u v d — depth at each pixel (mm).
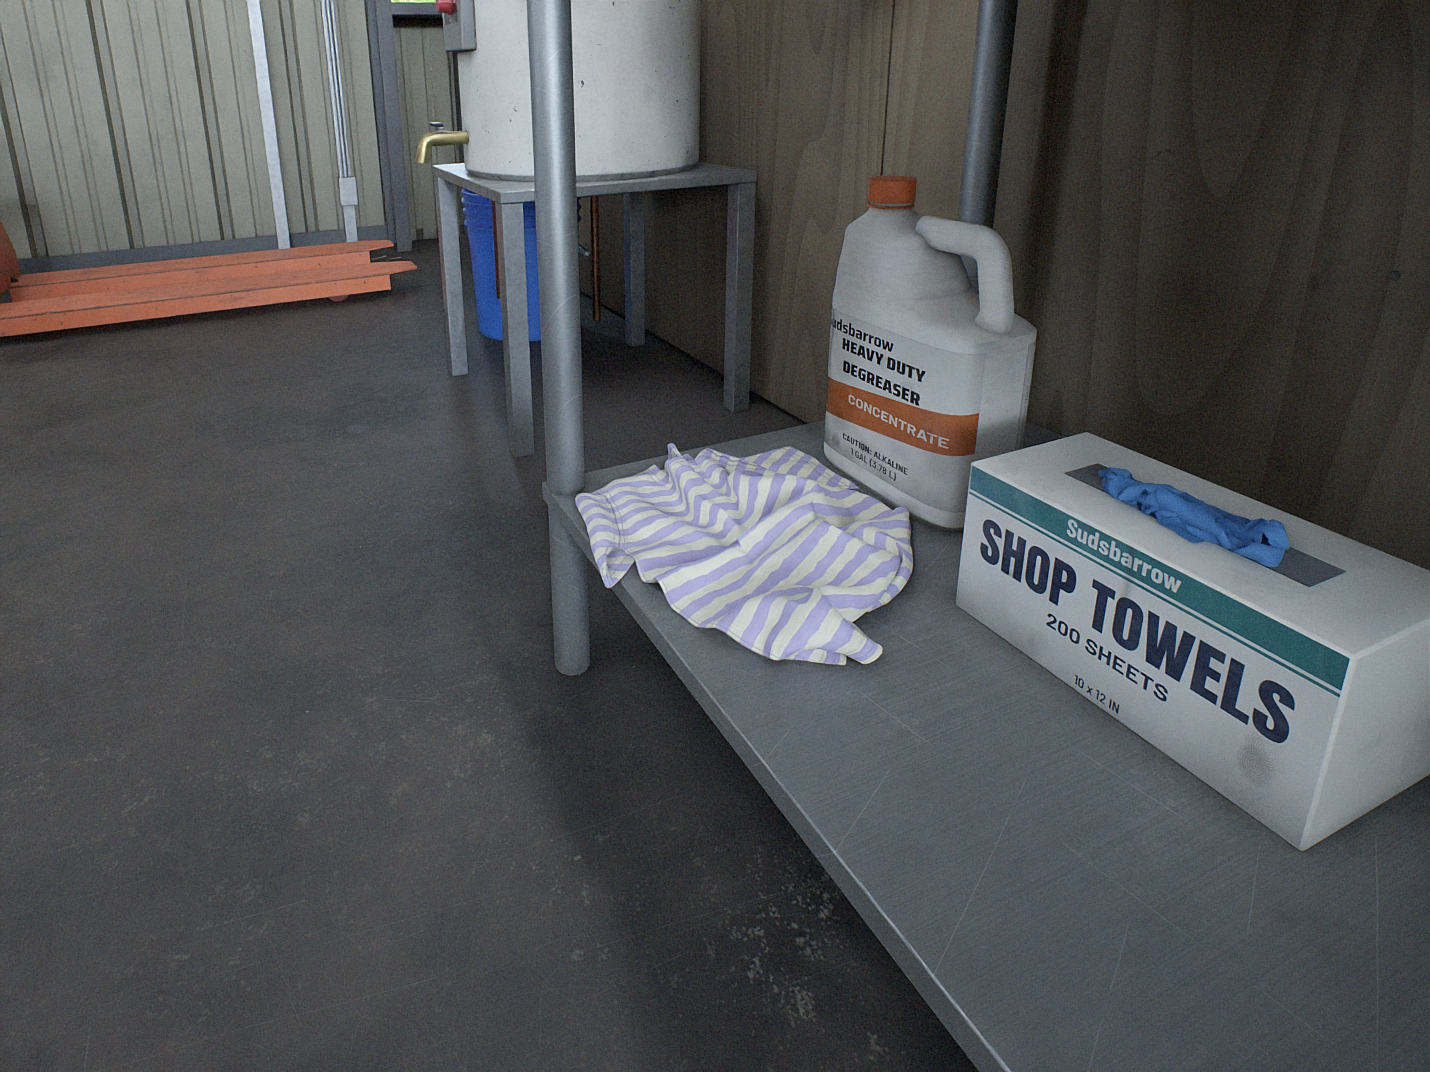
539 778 765
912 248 757
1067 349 981
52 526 1233
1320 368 747
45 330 2126
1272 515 530
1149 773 490
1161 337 876
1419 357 682
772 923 629
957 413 710
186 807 745
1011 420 727
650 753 789
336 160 3150
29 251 2832
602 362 1860
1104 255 923
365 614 1007
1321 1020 362
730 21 1540
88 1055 556
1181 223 842
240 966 610
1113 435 941
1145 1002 371
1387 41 675
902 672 577
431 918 640
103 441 1525
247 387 1774
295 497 1297
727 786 750
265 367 1895
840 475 858
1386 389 705
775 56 1428
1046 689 558
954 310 740
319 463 1410
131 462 1436
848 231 811
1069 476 588
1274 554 477
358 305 2395
